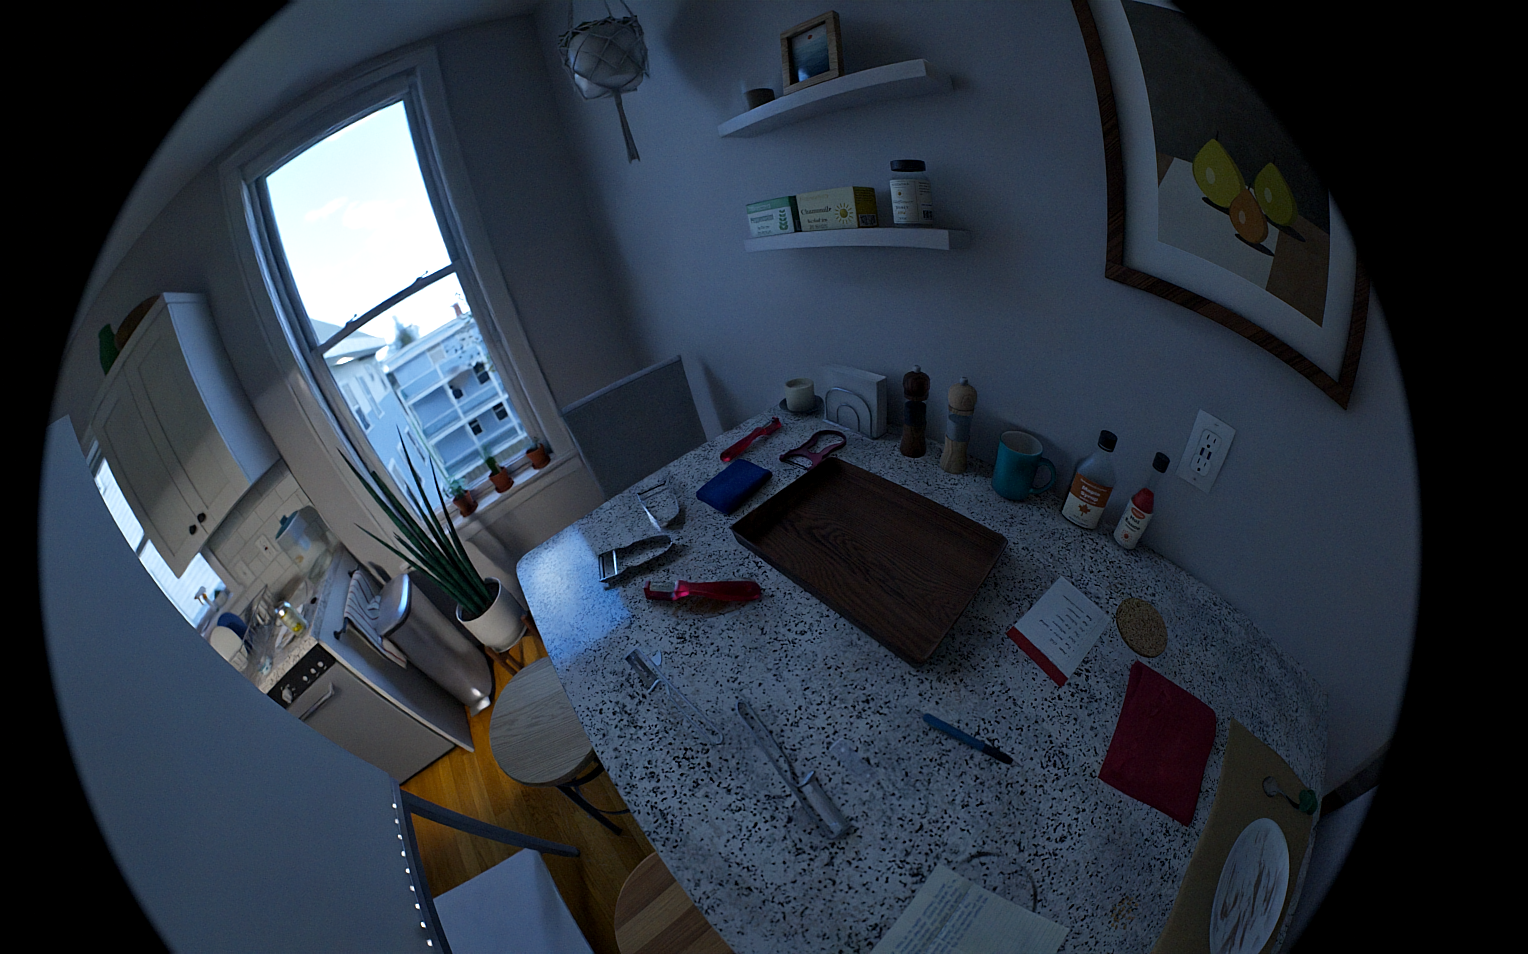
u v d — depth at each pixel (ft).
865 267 2.003
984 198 1.172
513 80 2.156
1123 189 0.579
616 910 1.569
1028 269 1.251
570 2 0.800
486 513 5.137
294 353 2.393
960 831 0.892
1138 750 0.783
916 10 0.515
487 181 2.944
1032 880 0.679
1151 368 0.982
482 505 5.017
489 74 1.908
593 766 4.145
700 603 1.816
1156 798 0.626
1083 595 1.325
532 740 2.439
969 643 1.363
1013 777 0.953
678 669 1.584
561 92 2.512
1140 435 1.188
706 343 3.893
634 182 2.976
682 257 3.275
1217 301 0.503
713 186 2.385
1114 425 1.299
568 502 6.010
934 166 1.231
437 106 1.827
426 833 3.465
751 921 0.840
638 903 1.599
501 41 1.593
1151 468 1.199
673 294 3.790
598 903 2.897
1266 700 0.500
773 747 1.270
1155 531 1.294
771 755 1.250
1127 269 0.802
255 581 2.825
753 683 1.473
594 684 1.599
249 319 1.689
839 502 2.106
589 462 3.953
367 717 3.124
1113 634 1.149
